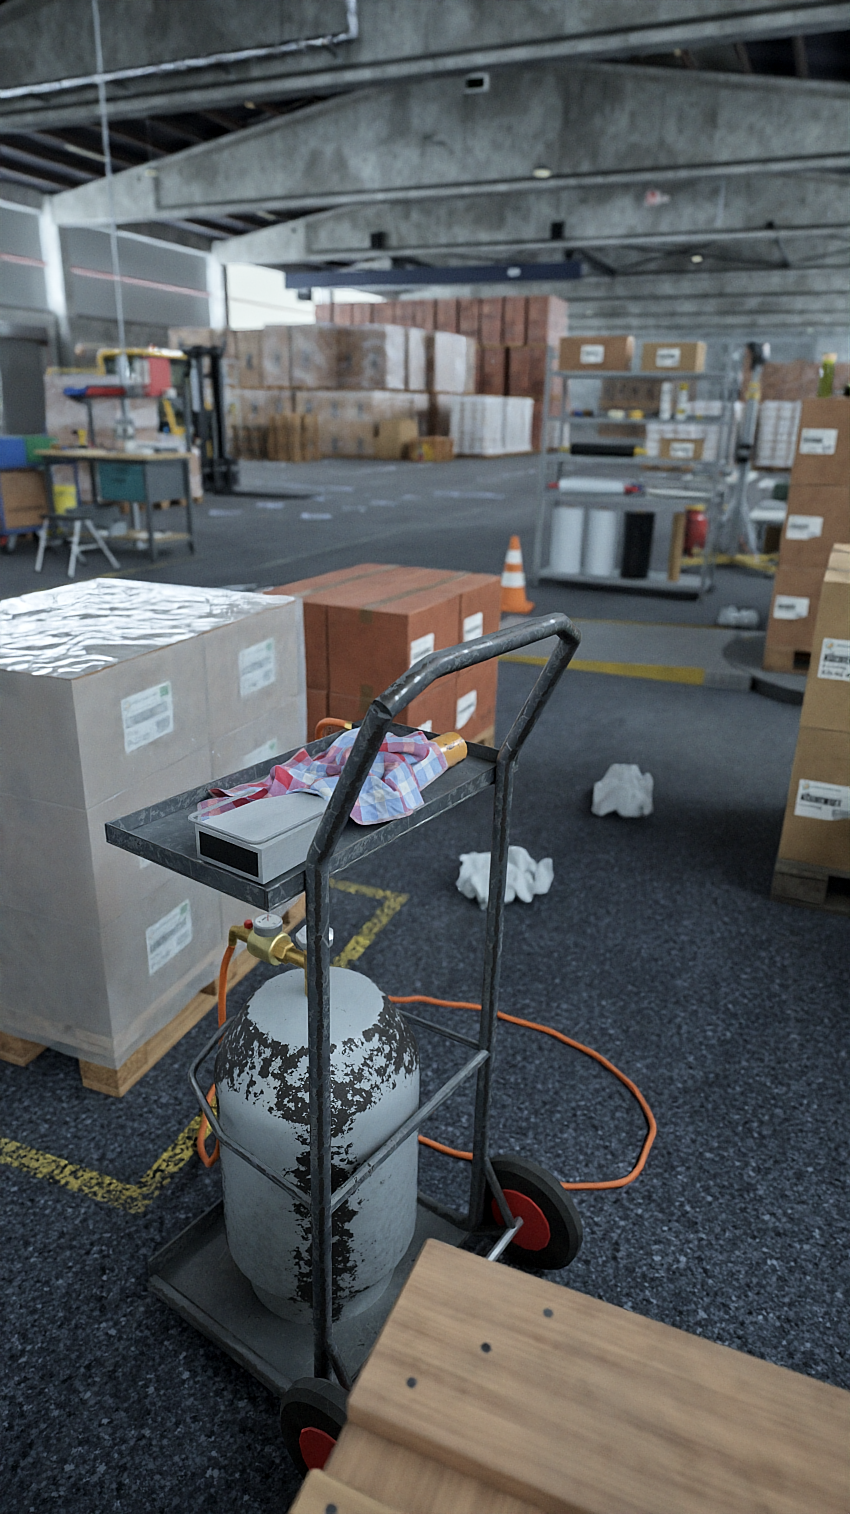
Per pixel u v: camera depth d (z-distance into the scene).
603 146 22.251
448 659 0.887
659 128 21.674
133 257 32.708
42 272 29.243
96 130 24.803
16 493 8.500
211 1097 1.893
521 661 5.242
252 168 25.883
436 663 0.873
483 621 3.429
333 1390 1.145
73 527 8.682
